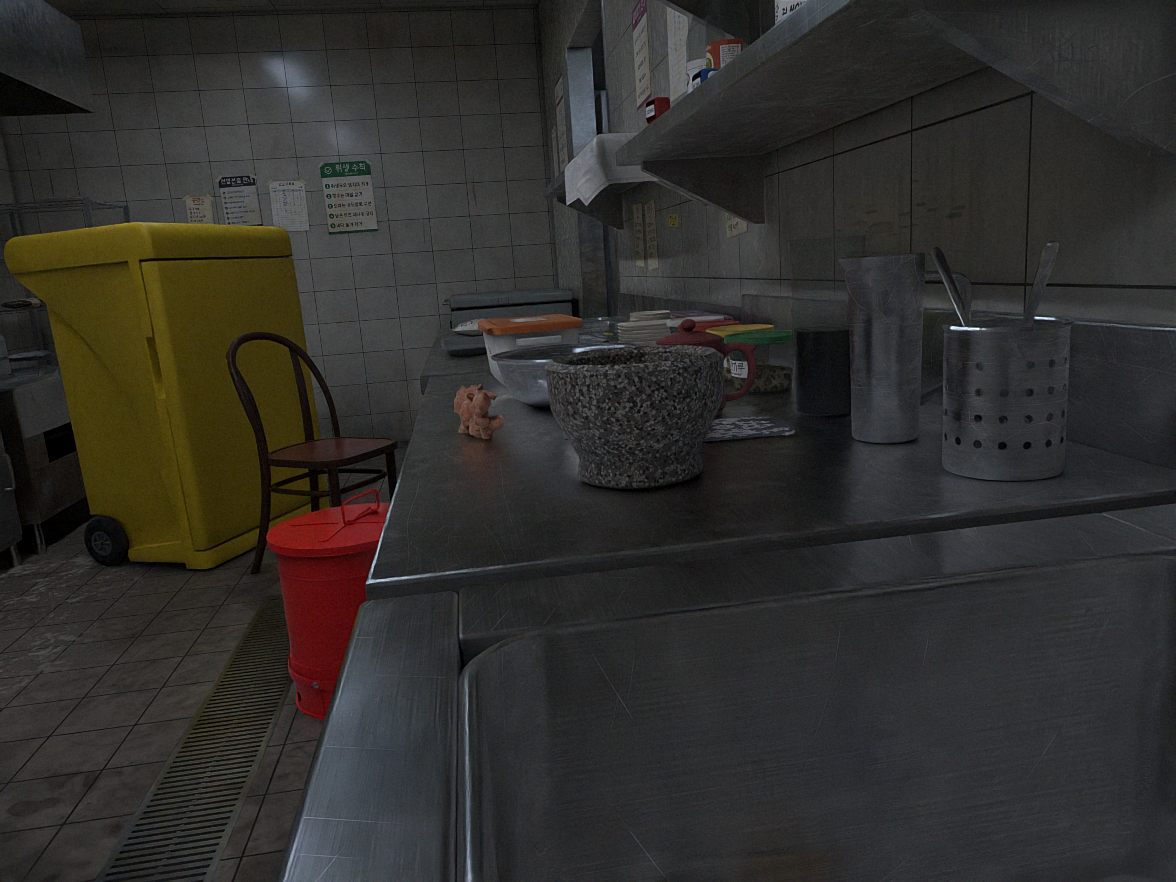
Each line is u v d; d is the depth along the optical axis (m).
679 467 0.785
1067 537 0.585
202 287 3.268
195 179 5.111
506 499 0.779
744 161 1.672
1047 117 0.886
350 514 2.243
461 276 5.458
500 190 5.394
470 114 5.280
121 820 1.763
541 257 5.513
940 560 0.559
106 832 1.726
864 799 0.542
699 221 2.194
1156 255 0.765
